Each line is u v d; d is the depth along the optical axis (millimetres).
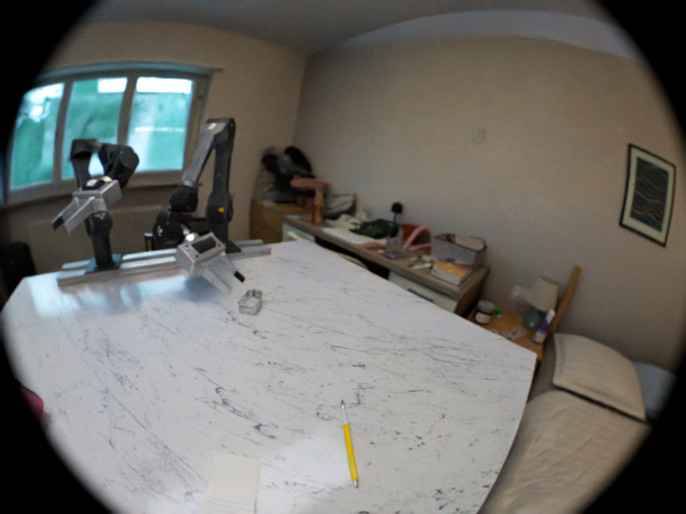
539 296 1002
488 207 1345
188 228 499
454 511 139
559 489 180
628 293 683
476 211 1408
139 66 1228
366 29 1666
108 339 285
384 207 1942
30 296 224
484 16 969
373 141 1923
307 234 1722
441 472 201
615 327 738
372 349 454
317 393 330
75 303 315
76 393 148
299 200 2392
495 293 1366
